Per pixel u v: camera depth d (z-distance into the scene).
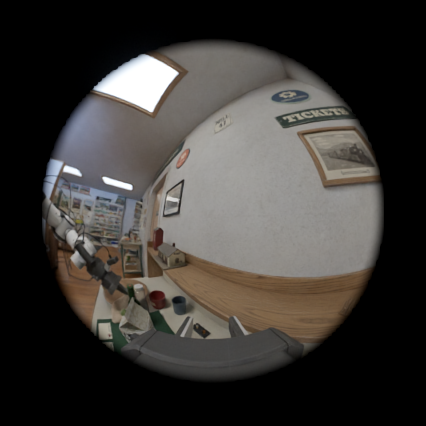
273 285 0.169
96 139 0.498
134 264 1.438
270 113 0.265
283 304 0.105
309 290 0.099
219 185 0.413
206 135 0.626
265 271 0.217
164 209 0.836
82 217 1.590
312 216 0.161
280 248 0.207
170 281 0.524
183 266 0.366
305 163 0.180
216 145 0.497
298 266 0.158
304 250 0.159
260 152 0.297
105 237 2.509
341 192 0.096
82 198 1.603
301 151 0.186
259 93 0.313
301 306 0.074
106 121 0.364
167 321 0.197
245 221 0.301
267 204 0.260
